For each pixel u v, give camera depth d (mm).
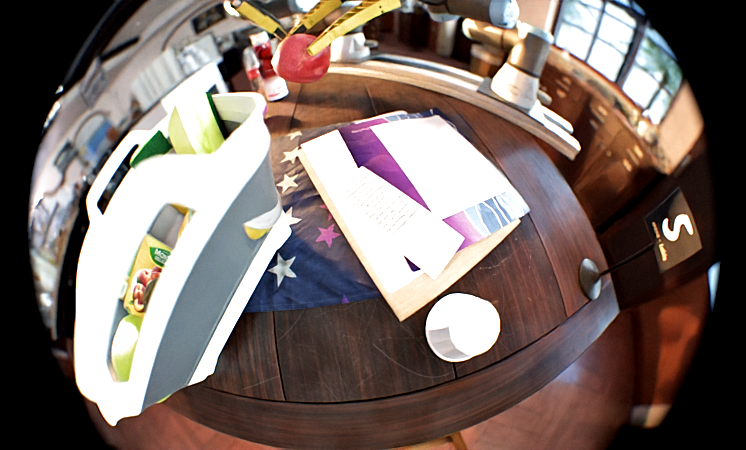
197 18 2087
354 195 248
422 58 2758
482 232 219
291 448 109
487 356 158
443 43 2609
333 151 291
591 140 759
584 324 150
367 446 116
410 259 206
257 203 130
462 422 124
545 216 234
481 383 144
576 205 243
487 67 1545
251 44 3966
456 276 197
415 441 118
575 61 713
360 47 439
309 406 139
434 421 128
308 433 122
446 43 2691
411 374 156
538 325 165
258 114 88
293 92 444
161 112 706
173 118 108
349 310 189
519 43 213
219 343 136
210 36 1309
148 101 1026
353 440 120
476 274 201
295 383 151
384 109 362
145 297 90
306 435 121
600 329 138
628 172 499
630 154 432
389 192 248
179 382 78
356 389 150
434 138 303
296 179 273
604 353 541
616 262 681
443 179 258
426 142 297
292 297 194
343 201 244
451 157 280
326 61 171
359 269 208
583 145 852
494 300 186
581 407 401
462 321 144
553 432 383
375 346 172
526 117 321
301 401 142
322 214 243
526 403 558
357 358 166
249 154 97
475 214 231
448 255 207
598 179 793
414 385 151
